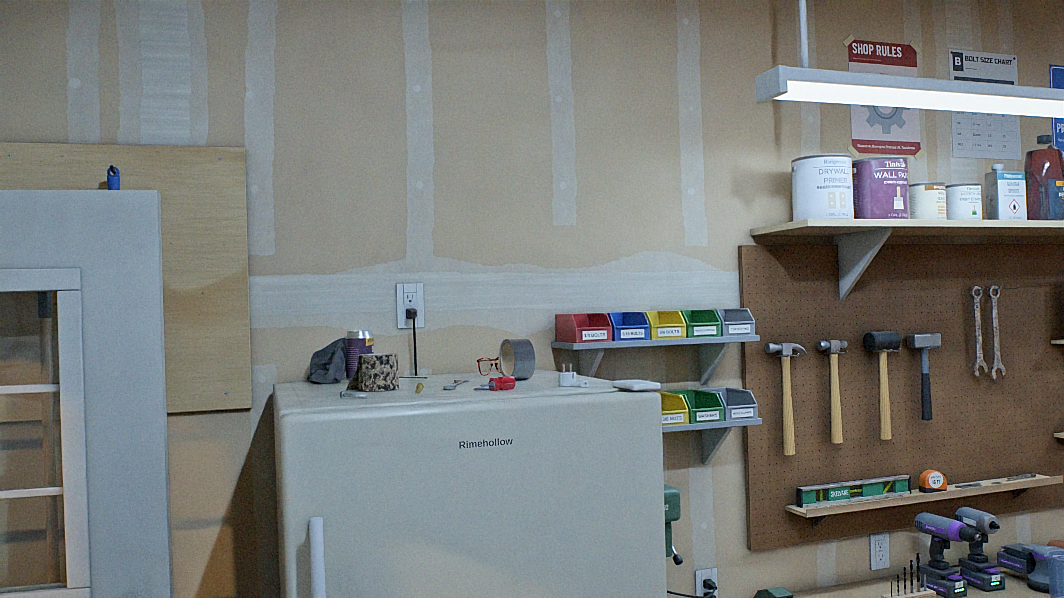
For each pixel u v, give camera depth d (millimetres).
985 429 2755
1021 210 2626
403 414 1452
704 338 2272
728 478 2481
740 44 2518
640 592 1582
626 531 1575
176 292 2011
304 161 2125
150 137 2015
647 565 1587
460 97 2251
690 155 2459
